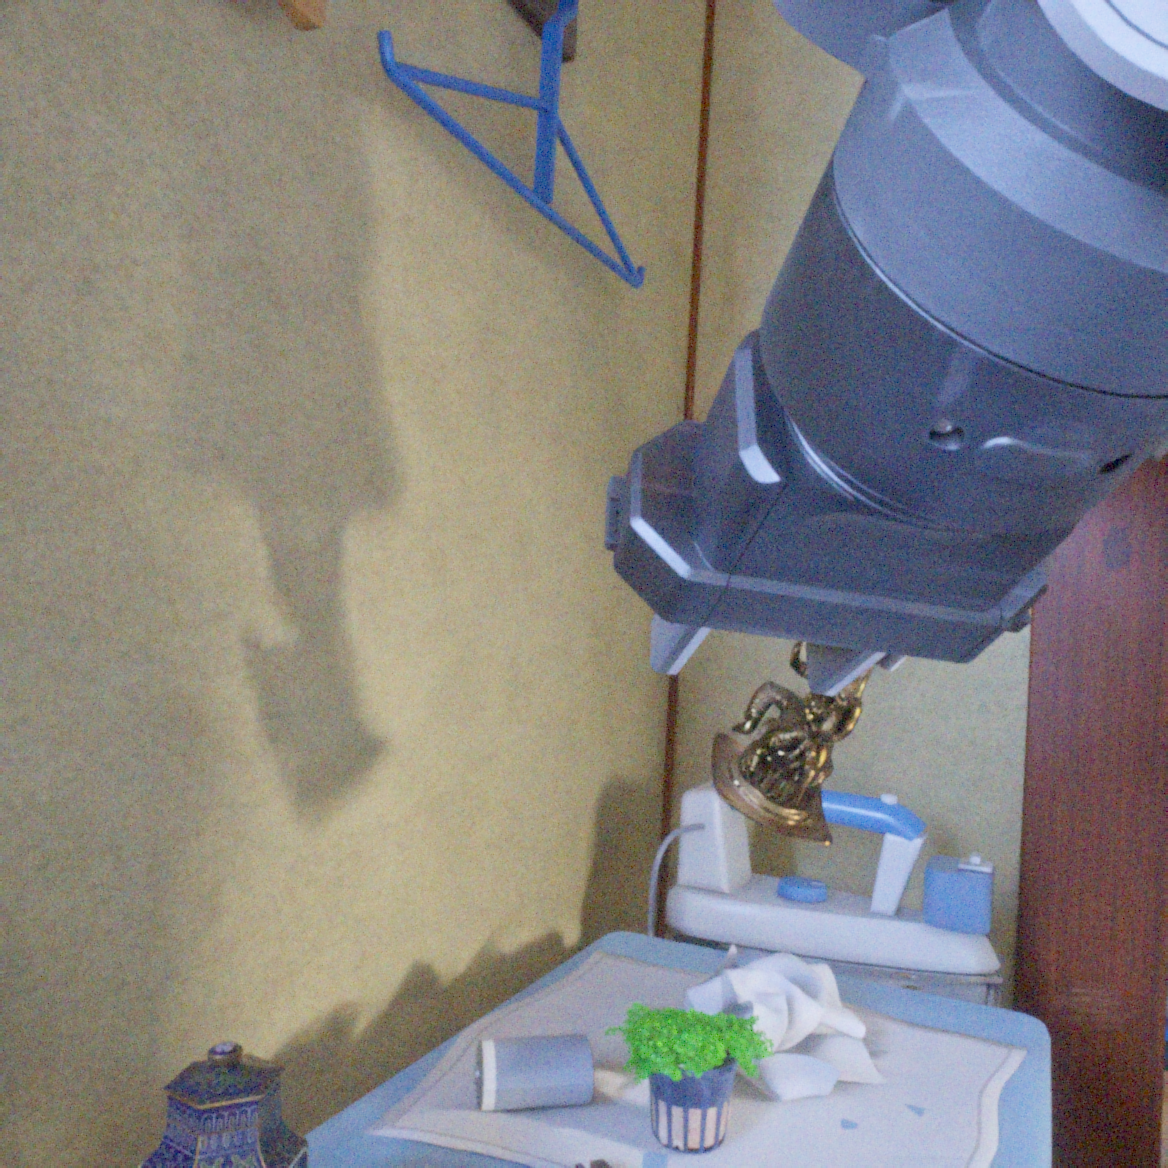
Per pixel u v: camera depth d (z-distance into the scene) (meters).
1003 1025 0.669
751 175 1.112
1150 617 0.916
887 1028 0.649
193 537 0.488
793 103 1.095
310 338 0.559
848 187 0.177
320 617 0.576
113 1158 0.460
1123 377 0.163
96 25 0.429
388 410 0.627
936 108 0.155
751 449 0.223
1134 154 0.145
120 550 0.450
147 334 0.459
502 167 0.673
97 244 0.433
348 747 0.604
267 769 0.542
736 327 1.110
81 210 0.426
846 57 0.174
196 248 0.483
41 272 0.410
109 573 0.446
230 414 0.507
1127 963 0.910
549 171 0.730
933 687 1.002
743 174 1.116
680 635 0.301
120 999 0.460
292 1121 0.571
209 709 0.502
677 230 1.082
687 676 1.114
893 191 0.165
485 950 0.765
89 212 0.429
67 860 0.432
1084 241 0.146
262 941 0.543
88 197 0.429
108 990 0.454
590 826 0.935
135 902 0.466
